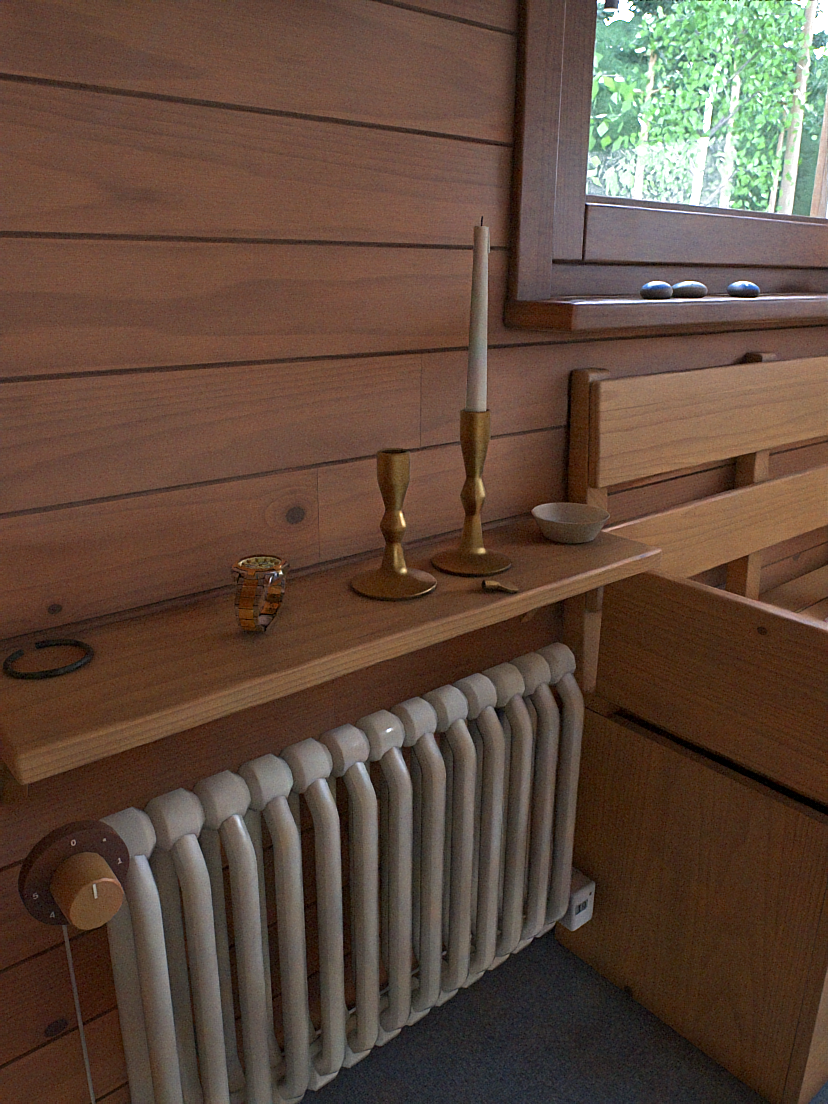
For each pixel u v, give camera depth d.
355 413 0.897
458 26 0.857
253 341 0.800
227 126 0.733
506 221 0.964
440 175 0.889
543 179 0.963
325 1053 0.919
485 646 1.128
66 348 0.694
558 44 0.927
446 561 0.918
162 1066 0.764
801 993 1.004
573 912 1.202
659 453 1.167
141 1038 0.835
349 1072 1.112
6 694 0.642
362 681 1.000
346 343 0.867
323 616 0.792
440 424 0.977
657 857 1.139
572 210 1.067
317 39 0.765
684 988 1.147
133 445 0.751
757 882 1.022
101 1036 0.888
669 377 1.149
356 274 0.854
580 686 1.188
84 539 0.744
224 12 0.706
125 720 0.607
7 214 0.642
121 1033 0.904
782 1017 1.032
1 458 0.683
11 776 0.727
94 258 0.690
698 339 1.264
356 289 0.859
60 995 0.844
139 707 0.624
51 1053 0.854
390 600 0.830
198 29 0.697
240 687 0.660
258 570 0.737
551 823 1.074
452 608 0.813
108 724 0.601
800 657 0.922
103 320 0.707
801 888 0.977
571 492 1.131
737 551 1.352
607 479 1.104
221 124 0.729
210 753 0.887
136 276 0.715
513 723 0.996
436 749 0.916
